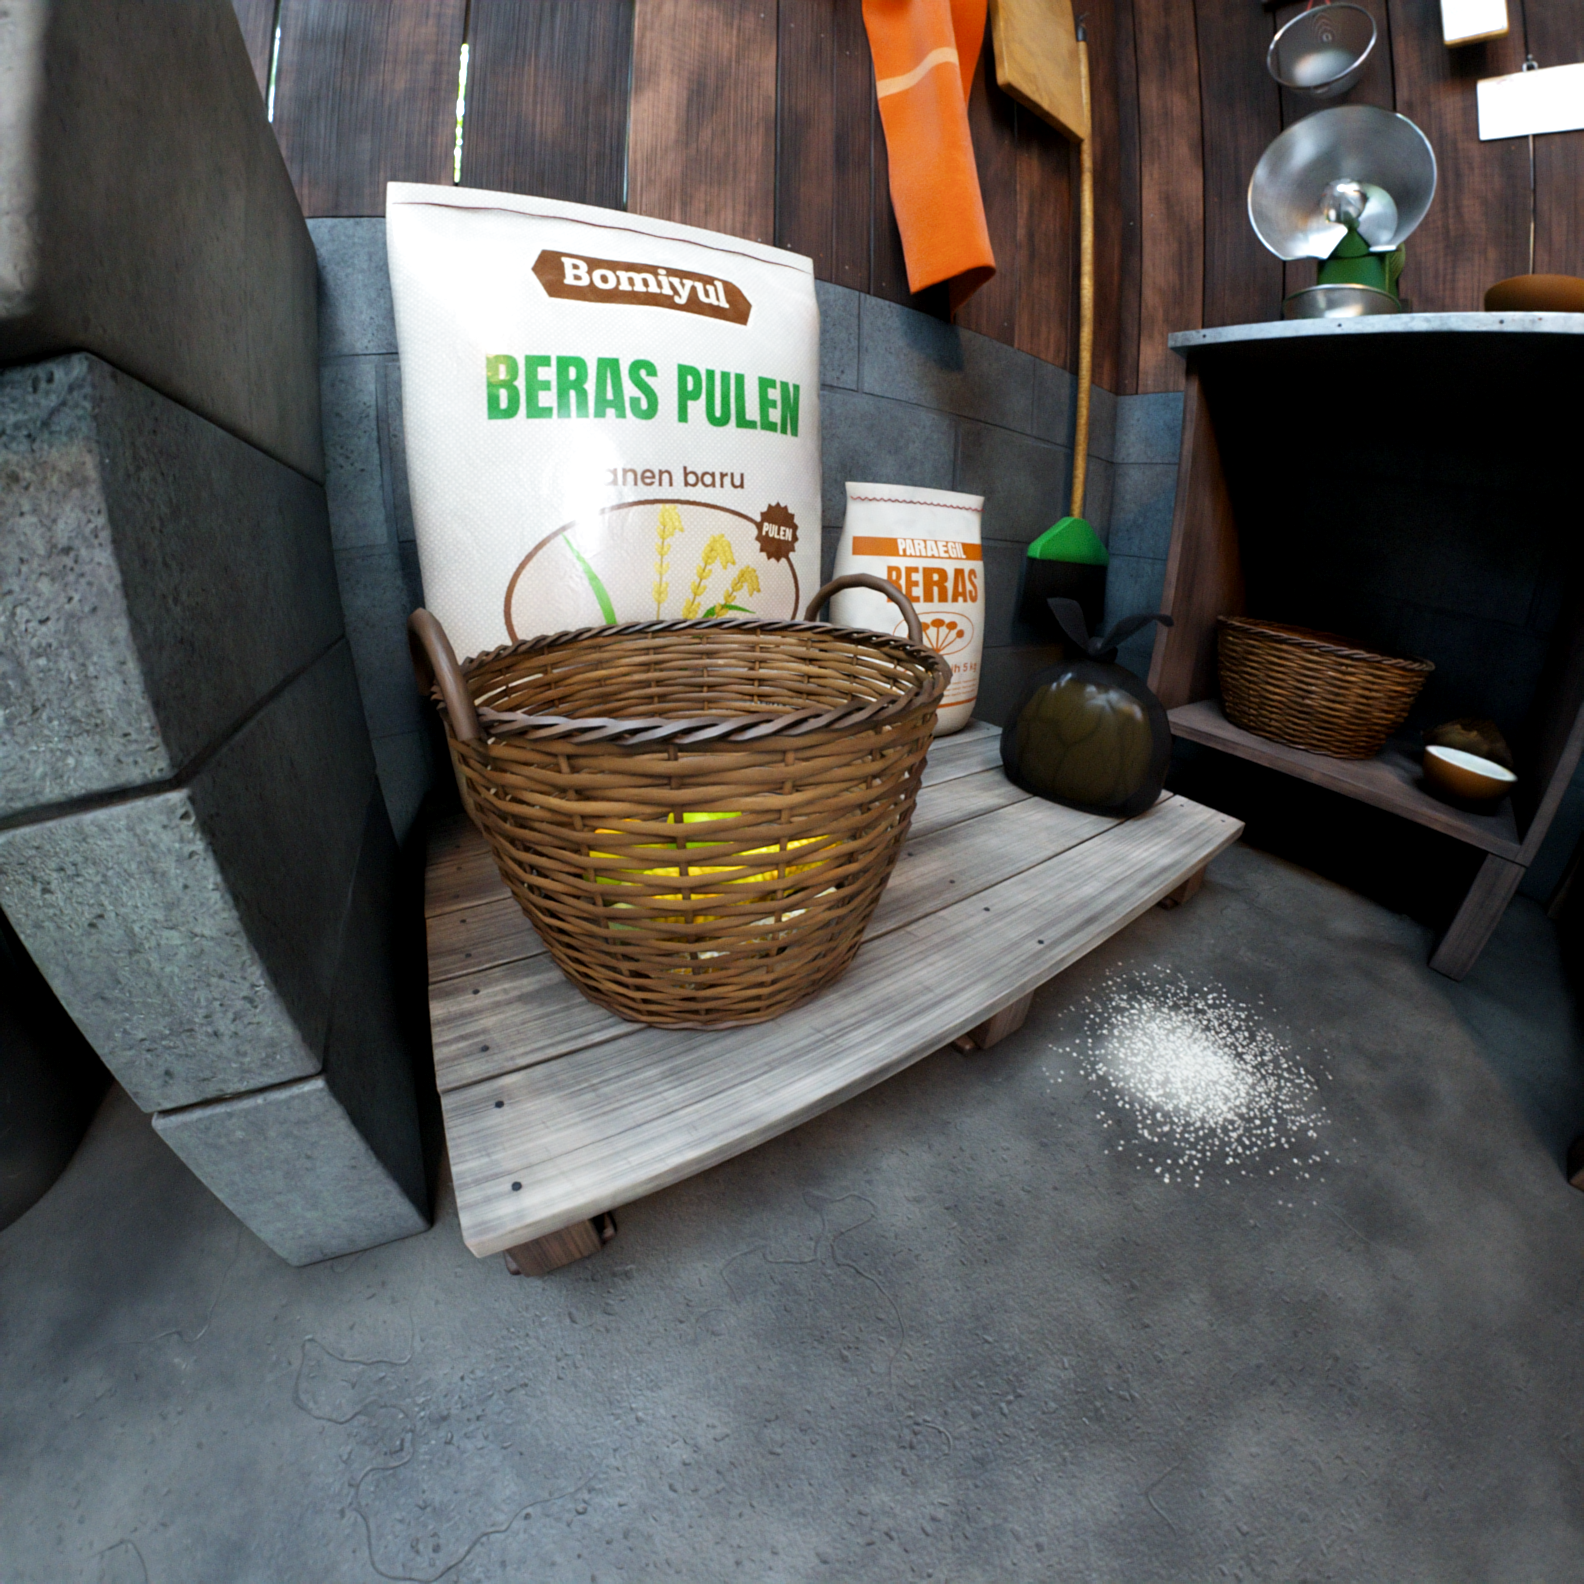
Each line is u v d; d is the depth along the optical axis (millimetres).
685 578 481
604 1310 253
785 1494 171
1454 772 445
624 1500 164
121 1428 122
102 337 98
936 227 571
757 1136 262
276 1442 149
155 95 83
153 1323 176
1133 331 914
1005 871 481
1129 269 866
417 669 278
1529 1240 192
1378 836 761
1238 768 983
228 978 182
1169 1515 139
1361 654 522
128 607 130
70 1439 104
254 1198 211
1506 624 536
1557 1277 163
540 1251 251
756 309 452
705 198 514
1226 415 624
